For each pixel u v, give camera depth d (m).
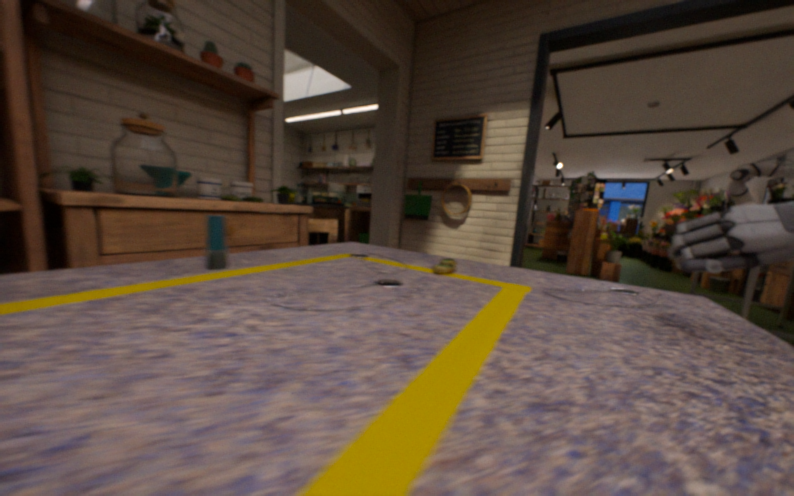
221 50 1.279
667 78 2.744
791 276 2.865
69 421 0.150
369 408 0.176
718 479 0.144
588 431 0.170
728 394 0.220
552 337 0.303
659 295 0.519
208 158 1.296
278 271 0.495
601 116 3.842
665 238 6.718
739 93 2.932
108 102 1.008
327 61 3.313
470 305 0.388
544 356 0.259
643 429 0.175
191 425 0.153
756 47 2.195
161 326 0.262
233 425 0.155
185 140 1.214
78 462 0.128
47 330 0.240
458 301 0.402
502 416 0.177
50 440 0.138
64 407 0.159
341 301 0.366
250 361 0.217
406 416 0.171
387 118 2.485
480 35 2.222
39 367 0.191
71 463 0.127
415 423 0.166
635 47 2.305
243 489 0.121
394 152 2.487
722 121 3.703
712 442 0.169
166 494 0.117
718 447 0.165
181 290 0.362
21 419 0.149
